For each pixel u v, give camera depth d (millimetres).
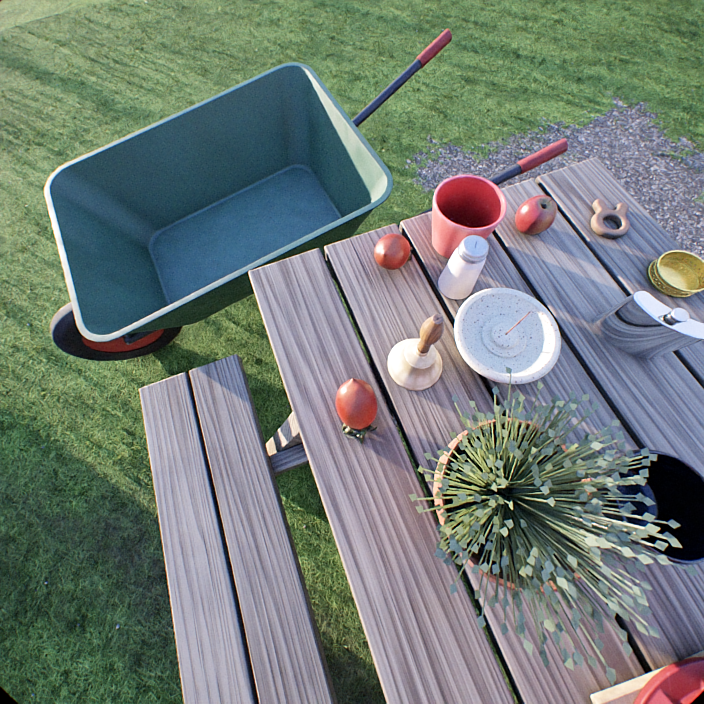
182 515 699
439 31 2046
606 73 1868
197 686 600
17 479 1155
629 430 465
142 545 1074
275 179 1131
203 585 653
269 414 1219
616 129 1712
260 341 1325
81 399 1253
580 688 363
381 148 1694
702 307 523
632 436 464
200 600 645
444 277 511
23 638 994
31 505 1125
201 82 1916
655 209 1523
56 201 893
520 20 2064
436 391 483
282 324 525
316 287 548
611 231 564
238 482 721
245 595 646
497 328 453
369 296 542
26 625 1006
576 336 510
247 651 628
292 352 508
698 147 1652
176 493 714
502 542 311
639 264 554
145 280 997
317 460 451
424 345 404
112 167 955
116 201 1012
